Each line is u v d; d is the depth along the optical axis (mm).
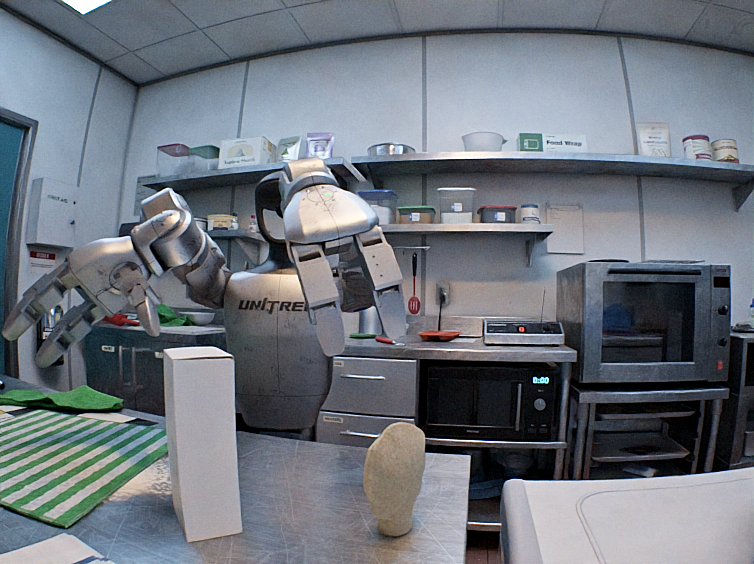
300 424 723
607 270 1461
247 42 2398
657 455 1453
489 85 2248
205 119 2623
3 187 1794
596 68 2123
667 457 1451
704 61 1975
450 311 2248
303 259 357
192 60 2544
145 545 230
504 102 2228
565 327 1795
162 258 417
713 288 1368
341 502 334
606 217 2096
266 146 2283
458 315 2239
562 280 1882
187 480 249
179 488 250
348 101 2414
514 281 2186
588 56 2133
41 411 461
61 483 283
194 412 256
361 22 2242
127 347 1858
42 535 204
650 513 345
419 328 2257
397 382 1585
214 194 2574
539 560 292
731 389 1375
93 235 2516
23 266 1953
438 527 293
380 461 271
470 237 2242
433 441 1577
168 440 283
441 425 1573
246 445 460
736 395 1332
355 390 1616
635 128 2070
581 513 364
